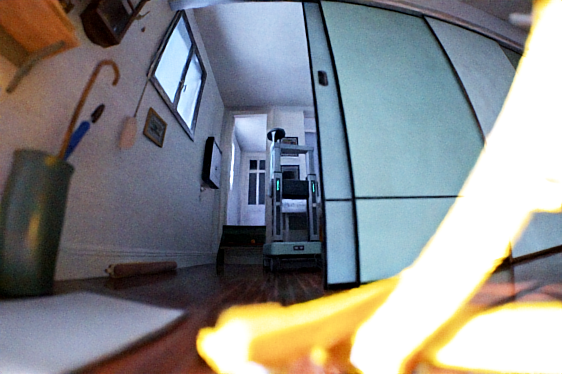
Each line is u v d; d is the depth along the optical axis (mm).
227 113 3585
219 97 3271
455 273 145
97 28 698
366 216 915
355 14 1361
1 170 409
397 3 1386
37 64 484
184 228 2058
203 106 2553
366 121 1055
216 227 3041
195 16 1908
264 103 3588
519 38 1454
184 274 1364
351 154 996
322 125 1071
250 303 681
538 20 155
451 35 1353
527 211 918
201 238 2553
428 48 1297
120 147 1081
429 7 1368
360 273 845
